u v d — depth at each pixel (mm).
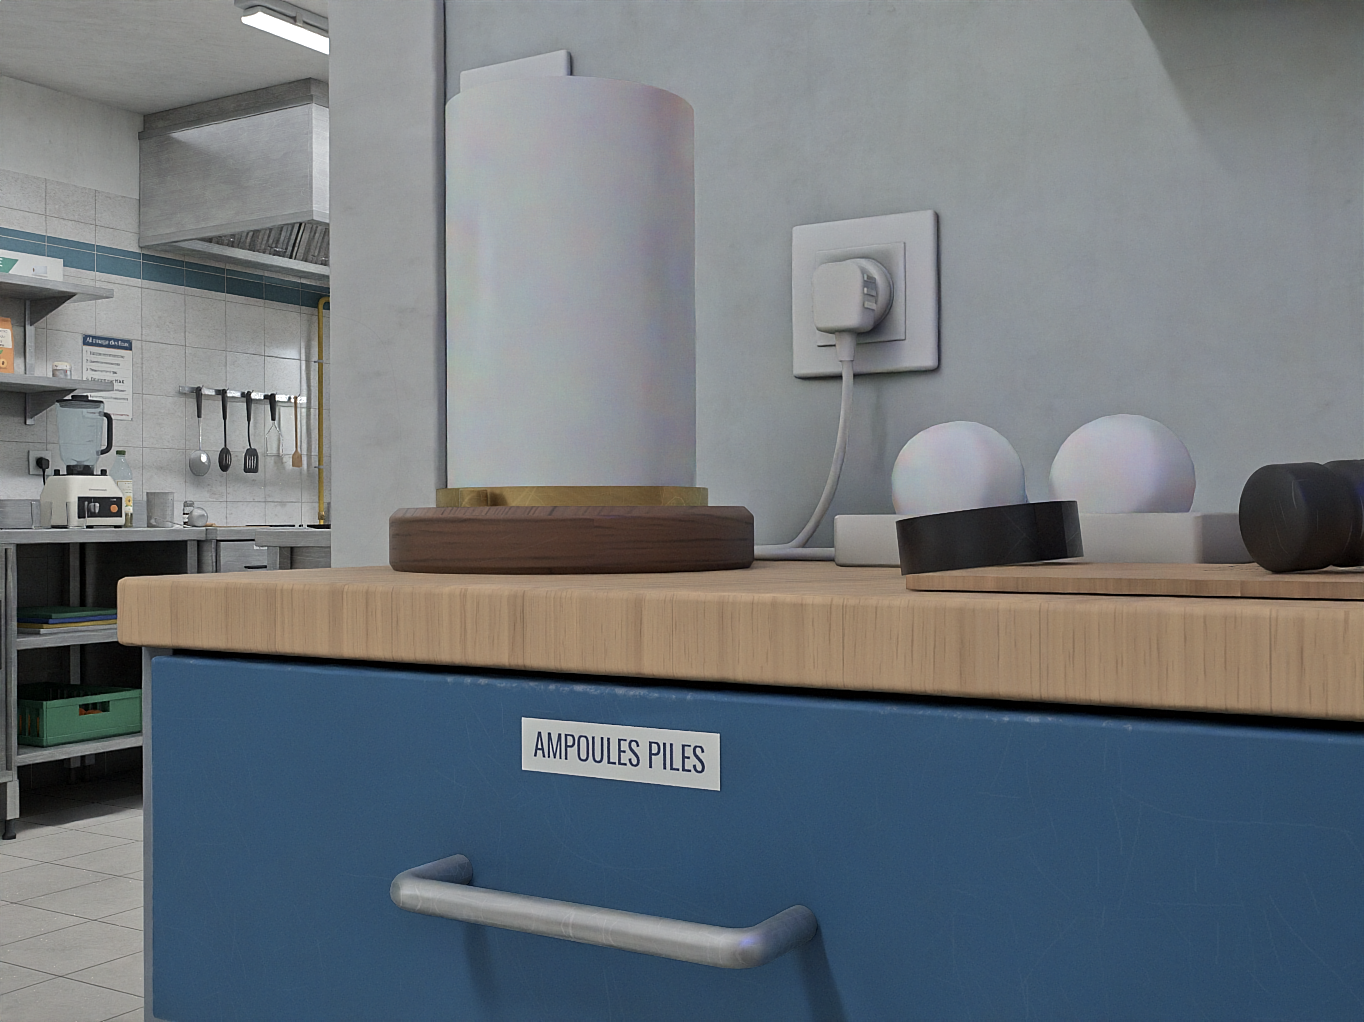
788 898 396
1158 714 657
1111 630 351
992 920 366
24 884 3667
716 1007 408
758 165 812
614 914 388
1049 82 726
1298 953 328
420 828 465
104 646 5032
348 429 959
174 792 526
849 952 386
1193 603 344
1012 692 365
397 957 470
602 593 430
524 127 571
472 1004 454
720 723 407
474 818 453
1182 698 343
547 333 569
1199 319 688
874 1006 383
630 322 576
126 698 4598
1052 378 725
